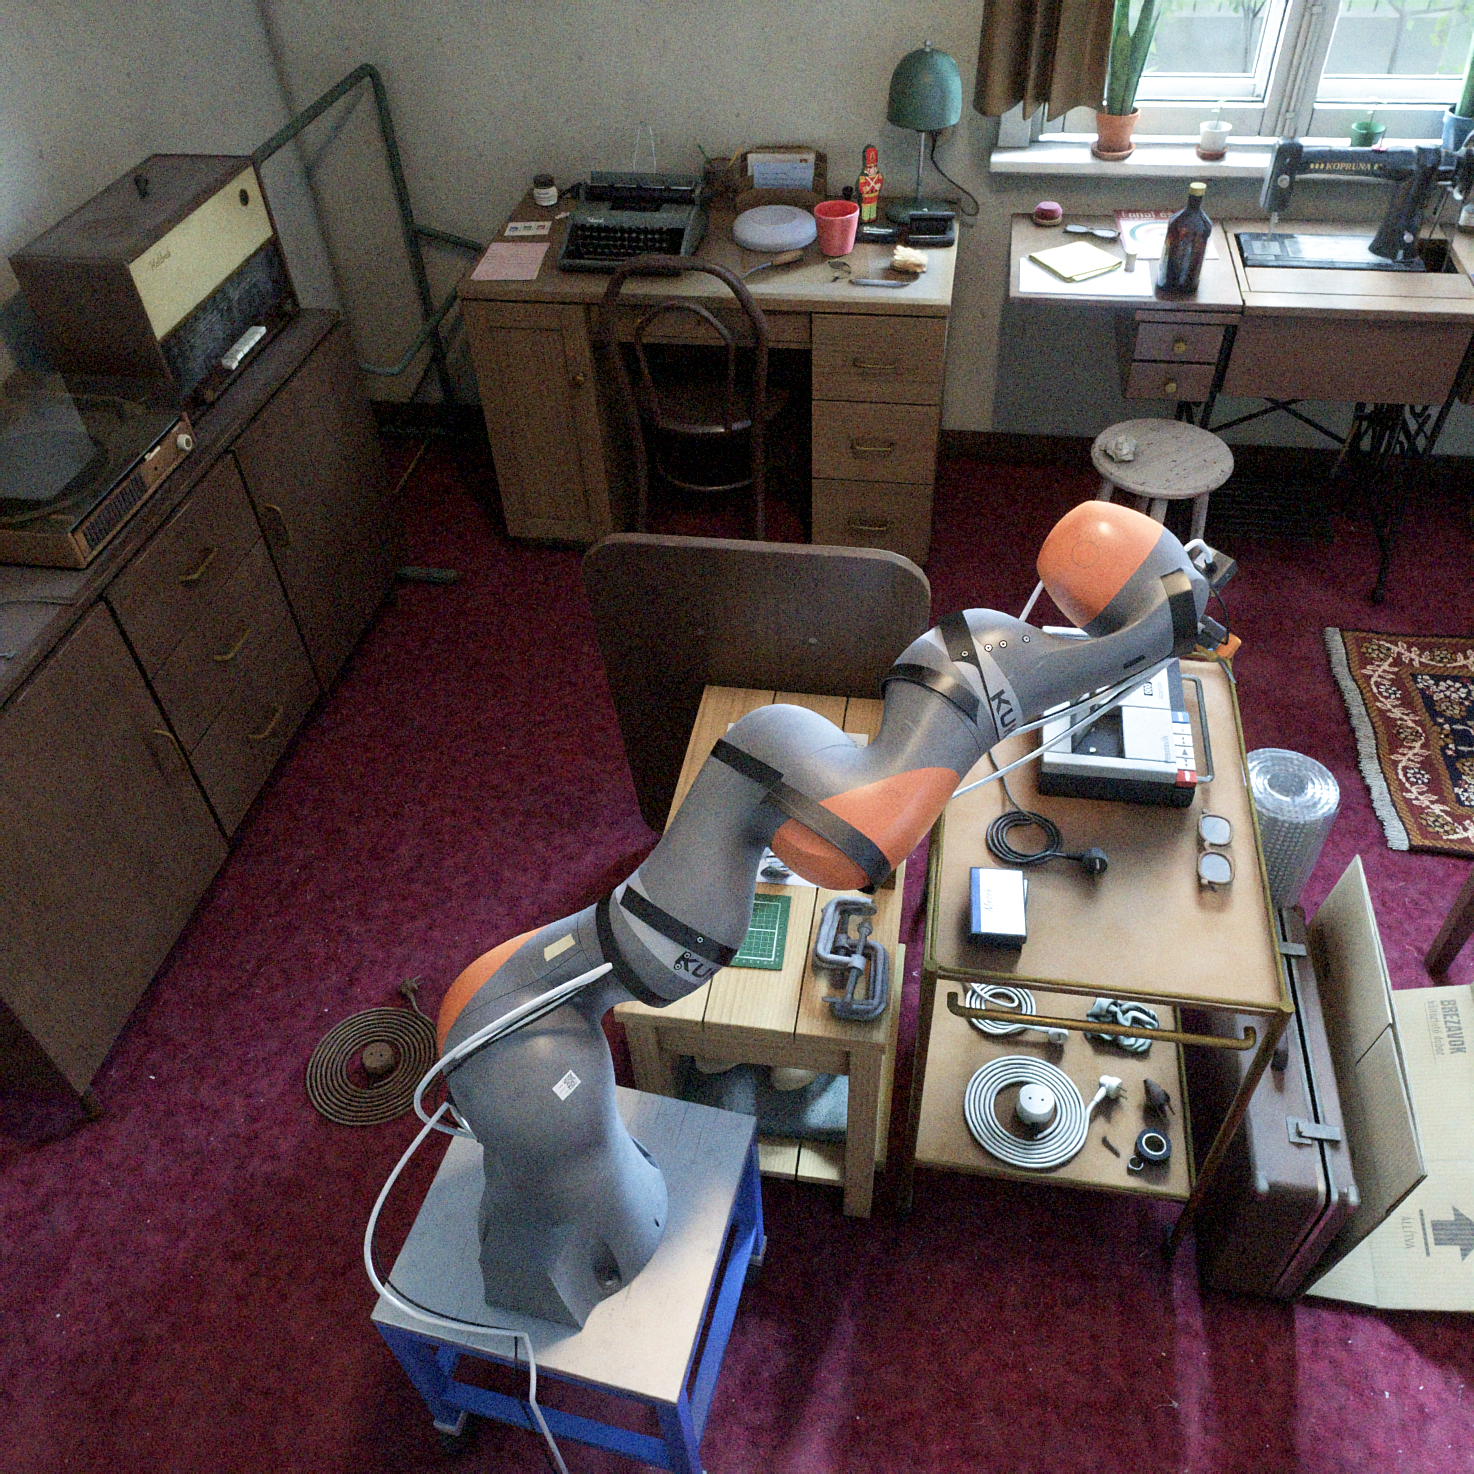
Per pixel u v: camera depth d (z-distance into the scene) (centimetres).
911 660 124.4
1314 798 199.9
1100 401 348.6
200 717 232.8
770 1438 180.7
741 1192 176.7
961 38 291.1
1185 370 277.7
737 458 372.9
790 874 185.4
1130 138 295.2
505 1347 146.0
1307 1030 186.1
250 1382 189.2
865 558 185.2
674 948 122.5
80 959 205.1
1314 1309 190.6
